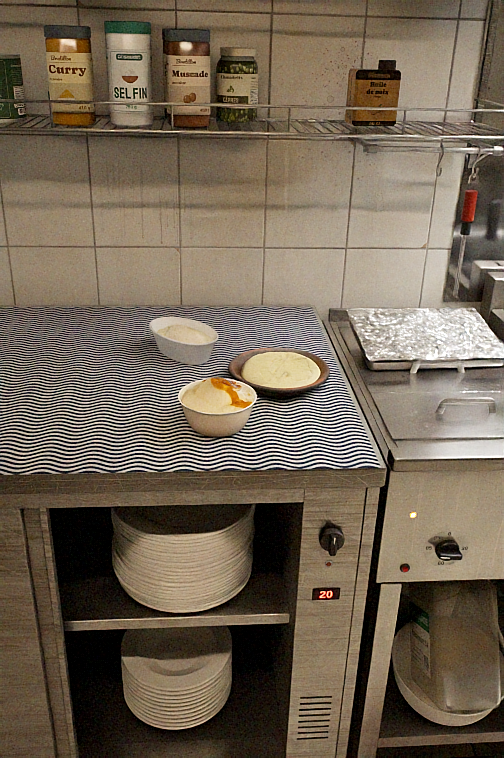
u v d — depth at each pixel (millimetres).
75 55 1297
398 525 1220
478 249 1751
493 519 1229
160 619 1295
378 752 1619
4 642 1225
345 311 1763
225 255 1714
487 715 1515
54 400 1268
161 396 1293
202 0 1472
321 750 1398
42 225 1650
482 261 1766
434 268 1768
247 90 1448
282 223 1690
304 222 1693
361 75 1428
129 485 1082
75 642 1663
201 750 1415
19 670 1256
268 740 1439
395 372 1497
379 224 1708
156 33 1493
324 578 1205
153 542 1219
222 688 1456
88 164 1598
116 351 1468
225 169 1625
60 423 1195
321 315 1801
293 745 1386
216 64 1528
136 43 1298
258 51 1523
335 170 1645
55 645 1255
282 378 1288
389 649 1346
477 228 1728
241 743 1431
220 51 1439
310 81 1556
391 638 1334
